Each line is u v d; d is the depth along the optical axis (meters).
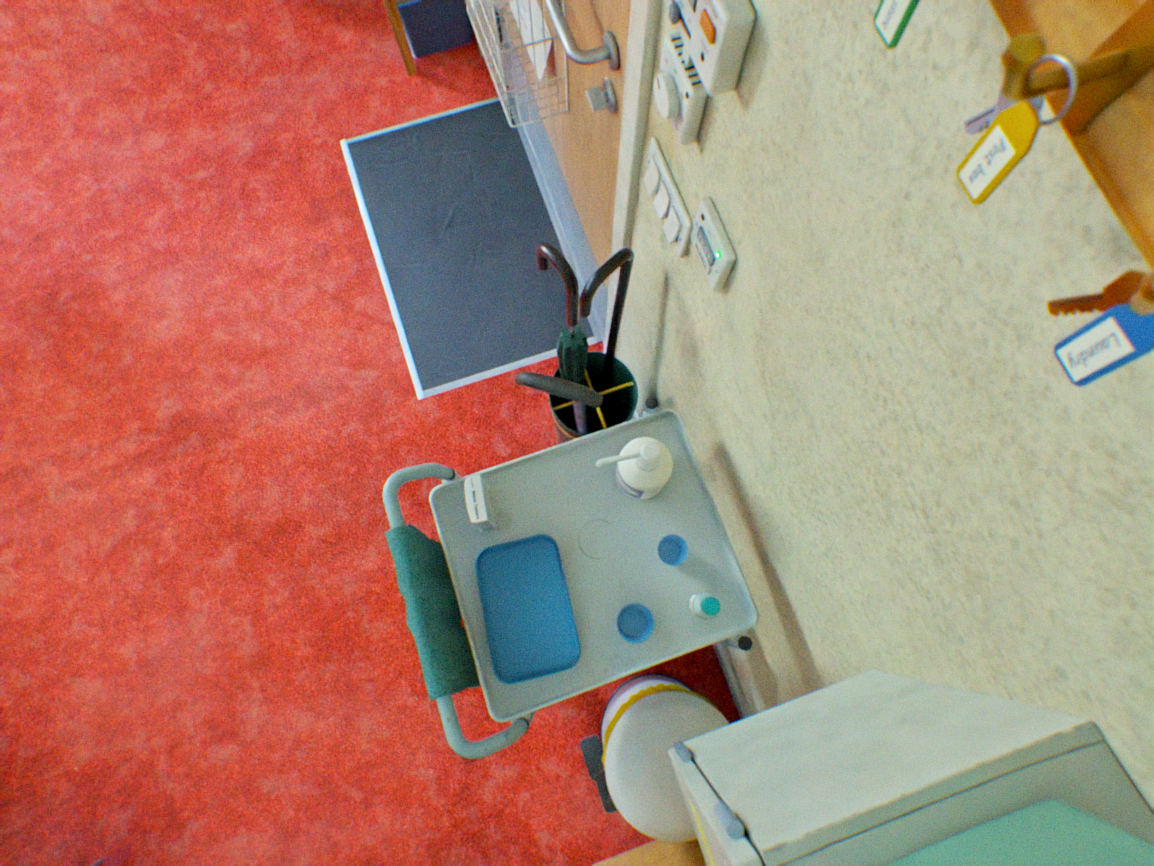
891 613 0.706
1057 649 0.468
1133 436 0.354
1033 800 0.445
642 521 1.076
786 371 0.762
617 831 1.656
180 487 1.855
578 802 1.672
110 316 1.977
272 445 1.887
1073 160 0.337
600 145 1.263
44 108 2.144
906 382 0.542
